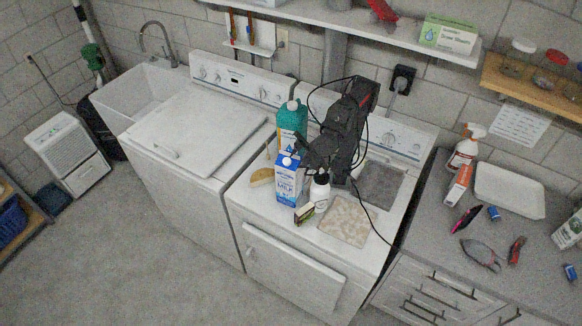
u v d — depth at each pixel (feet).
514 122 3.748
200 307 5.884
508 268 3.292
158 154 4.470
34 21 6.049
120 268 6.402
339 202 3.871
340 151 3.708
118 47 7.693
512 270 3.273
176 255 6.631
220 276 6.316
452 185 3.761
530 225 3.664
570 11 2.579
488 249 3.254
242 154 4.531
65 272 6.289
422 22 3.528
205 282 6.228
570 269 3.122
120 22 6.886
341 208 3.841
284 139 4.137
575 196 3.859
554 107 2.650
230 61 5.253
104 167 7.964
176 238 6.913
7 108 6.273
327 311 4.704
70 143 6.813
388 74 4.316
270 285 5.817
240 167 4.363
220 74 5.343
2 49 5.646
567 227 3.241
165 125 4.866
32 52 6.314
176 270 6.398
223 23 5.290
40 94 6.891
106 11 6.880
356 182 4.071
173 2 5.555
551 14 2.730
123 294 6.018
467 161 4.047
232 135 4.689
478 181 4.159
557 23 2.748
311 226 3.700
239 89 5.295
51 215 7.299
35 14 5.998
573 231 3.150
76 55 7.334
